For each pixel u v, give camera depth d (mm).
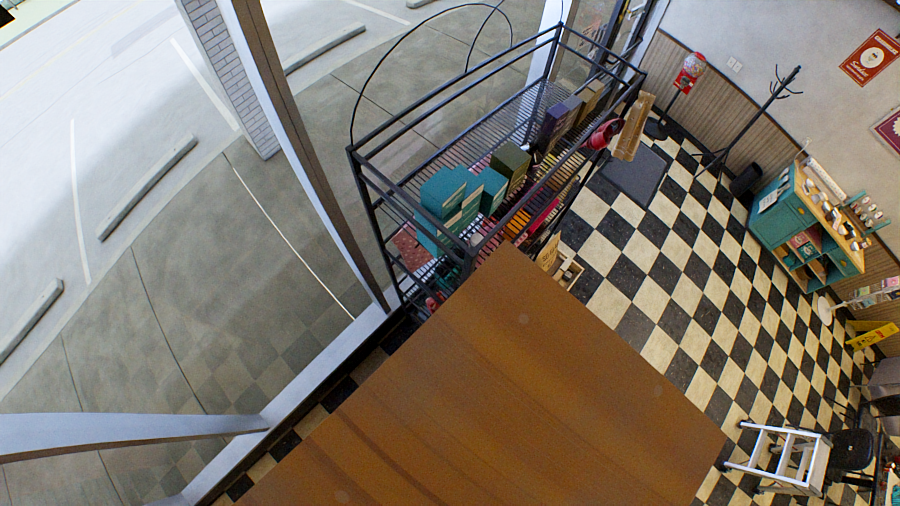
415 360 282
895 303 1818
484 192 838
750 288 2565
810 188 2080
